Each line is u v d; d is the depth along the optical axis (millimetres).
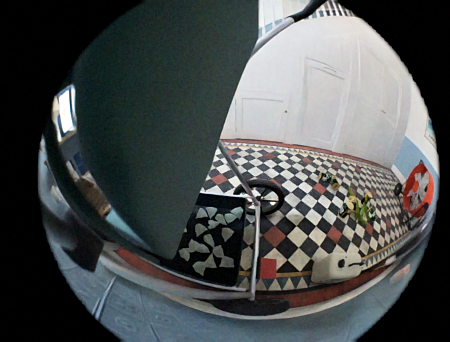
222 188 973
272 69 1006
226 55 87
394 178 1034
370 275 289
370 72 506
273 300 332
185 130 95
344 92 923
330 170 1157
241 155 1344
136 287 210
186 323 129
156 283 110
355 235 572
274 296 401
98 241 58
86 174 1155
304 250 579
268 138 1605
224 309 219
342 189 932
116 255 414
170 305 213
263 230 703
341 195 877
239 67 167
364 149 1324
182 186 149
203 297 167
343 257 336
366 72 552
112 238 63
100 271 114
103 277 101
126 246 84
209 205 671
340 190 924
